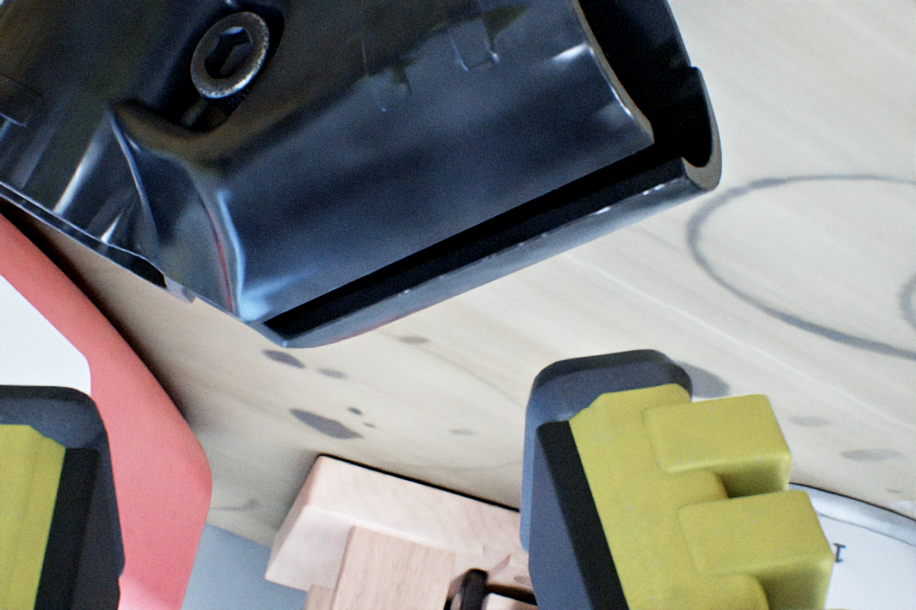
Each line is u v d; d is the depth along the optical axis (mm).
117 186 221
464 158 197
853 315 314
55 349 359
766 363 344
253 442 485
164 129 213
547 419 179
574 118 193
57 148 219
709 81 253
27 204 249
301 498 495
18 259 340
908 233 281
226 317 397
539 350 368
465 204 200
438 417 425
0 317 334
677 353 351
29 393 177
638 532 168
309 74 202
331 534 493
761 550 166
